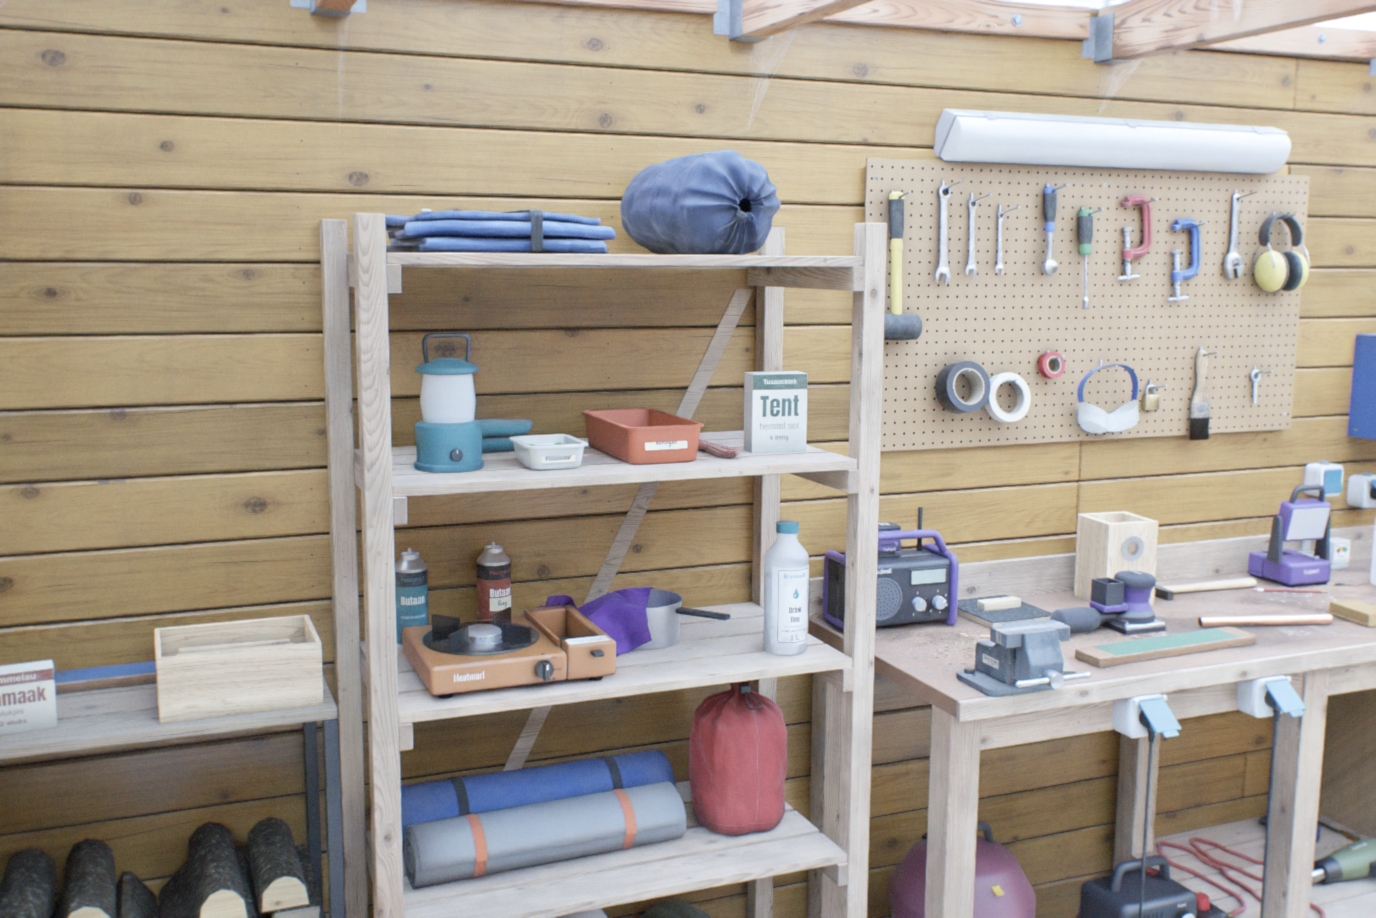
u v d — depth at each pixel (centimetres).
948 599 290.1
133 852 249.8
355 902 262.7
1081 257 309.8
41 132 226.9
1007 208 300.1
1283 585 329.0
